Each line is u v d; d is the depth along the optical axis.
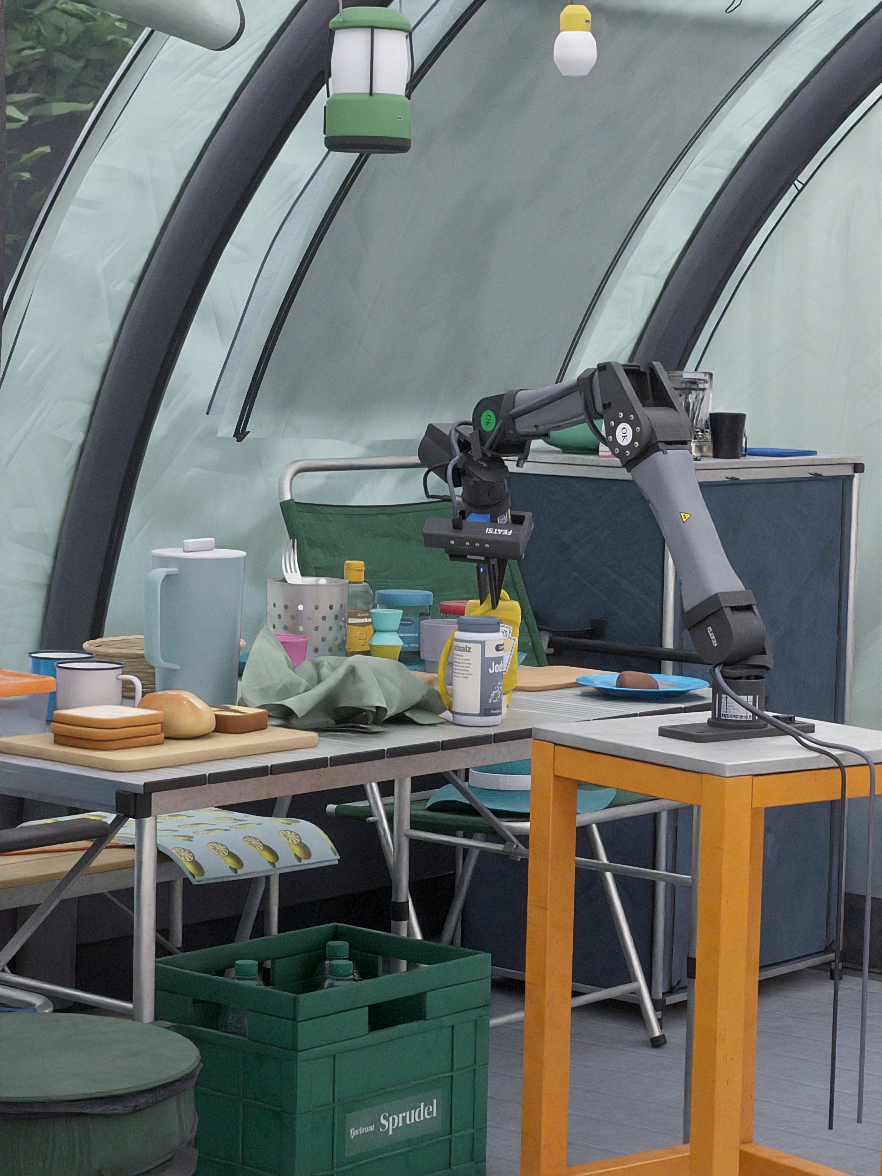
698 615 3.527
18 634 5.048
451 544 3.793
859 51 5.598
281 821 4.722
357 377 5.348
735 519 5.333
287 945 4.422
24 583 5.023
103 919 5.323
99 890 4.422
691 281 5.873
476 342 5.535
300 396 5.271
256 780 3.482
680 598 5.225
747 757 3.347
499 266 5.442
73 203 4.662
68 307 4.811
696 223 5.882
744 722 3.504
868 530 5.767
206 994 4.129
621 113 5.321
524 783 4.886
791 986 5.631
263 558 5.414
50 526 5.023
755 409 5.920
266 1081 4.068
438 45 4.872
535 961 3.576
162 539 5.223
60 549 5.016
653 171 5.572
